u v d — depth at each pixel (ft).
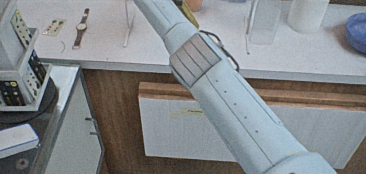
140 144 5.198
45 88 3.496
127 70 3.910
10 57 2.825
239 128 1.805
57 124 3.274
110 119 4.788
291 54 3.923
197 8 4.378
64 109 3.426
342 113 4.044
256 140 1.727
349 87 3.996
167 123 4.422
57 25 4.223
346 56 3.908
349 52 3.951
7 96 3.116
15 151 2.981
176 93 4.118
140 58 3.864
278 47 3.998
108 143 5.242
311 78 3.795
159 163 5.569
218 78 2.023
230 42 4.049
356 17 4.063
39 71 3.345
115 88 4.303
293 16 4.099
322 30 4.204
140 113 4.315
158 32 2.678
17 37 2.945
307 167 1.527
